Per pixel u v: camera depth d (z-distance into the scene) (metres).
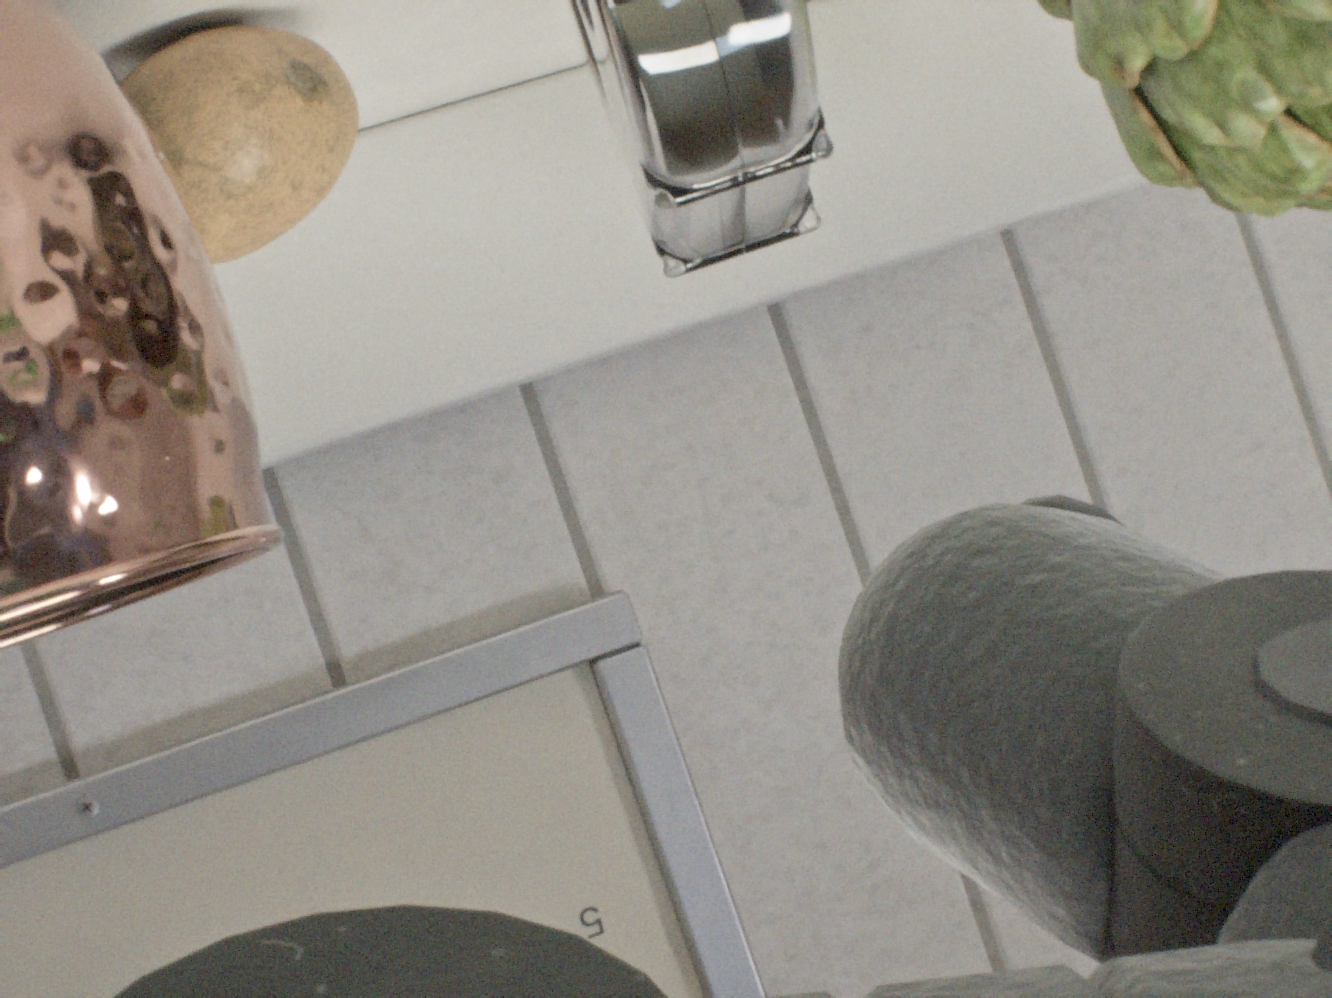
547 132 0.518
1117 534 0.129
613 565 0.535
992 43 0.543
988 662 0.121
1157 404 0.568
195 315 0.296
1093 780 0.114
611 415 0.538
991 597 0.124
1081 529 0.128
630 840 0.523
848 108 0.534
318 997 0.070
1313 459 0.576
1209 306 0.573
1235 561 0.570
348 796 0.510
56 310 0.275
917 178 0.537
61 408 0.273
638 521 0.537
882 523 0.550
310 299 0.504
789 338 0.549
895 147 0.536
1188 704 0.108
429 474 0.528
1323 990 0.067
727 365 0.545
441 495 0.528
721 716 0.538
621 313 0.519
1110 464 0.564
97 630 0.509
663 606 0.537
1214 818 0.104
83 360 0.276
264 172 0.373
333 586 0.521
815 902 0.540
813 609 0.545
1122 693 0.110
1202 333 0.572
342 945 0.072
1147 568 0.122
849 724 0.132
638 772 0.519
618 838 0.523
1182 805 0.106
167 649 0.512
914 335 0.555
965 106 0.541
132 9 0.358
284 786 0.507
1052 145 0.545
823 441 0.549
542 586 0.531
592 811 0.522
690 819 0.521
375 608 0.523
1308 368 0.578
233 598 0.516
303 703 0.505
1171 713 0.108
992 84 0.543
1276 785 0.101
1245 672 0.111
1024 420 0.560
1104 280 0.567
